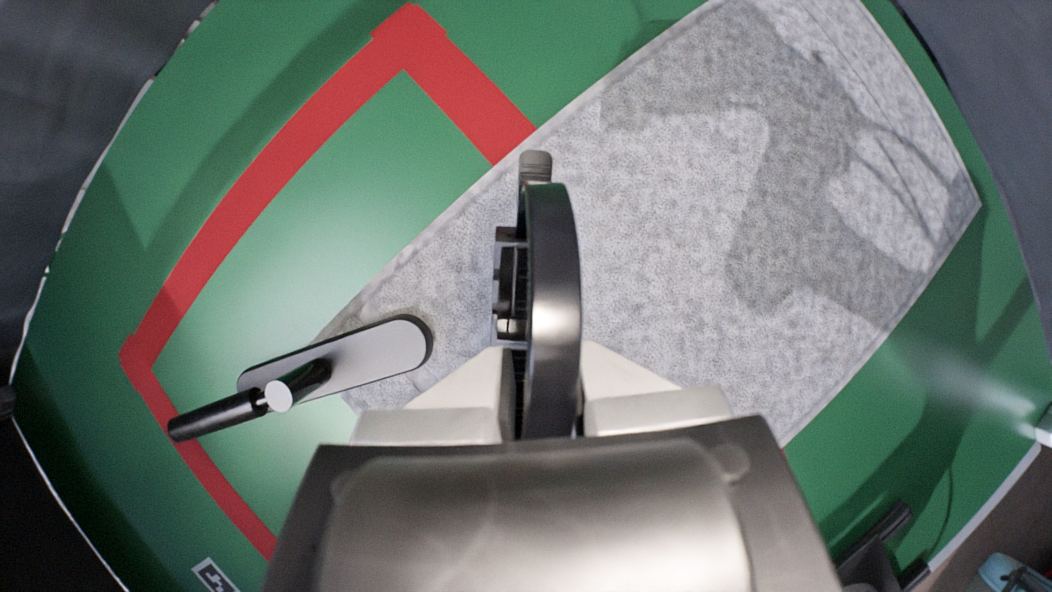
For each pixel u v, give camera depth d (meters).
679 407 0.076
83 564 0.393
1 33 0.158
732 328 0.317
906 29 0.270
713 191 0.306
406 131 0.320
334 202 0.330
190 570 0.400
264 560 0.382
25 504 0.367
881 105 0.282
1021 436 0.307
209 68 0.322
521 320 0.142
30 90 0.209
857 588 0.308
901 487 0.326
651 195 0.310
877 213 0.295
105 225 0.350
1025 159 0.230
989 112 0.242
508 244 0.130
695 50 0.293
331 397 0.350
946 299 0.301
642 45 0.299
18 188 0.262
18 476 0.378
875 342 0.309
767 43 0.286
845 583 0.316
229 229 0.339
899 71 0.274
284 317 0.344
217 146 0.331
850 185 0.295
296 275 0.339
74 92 0.253
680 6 0.292
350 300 0.338
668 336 0.321
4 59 0.172
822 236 0.303
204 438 0.368
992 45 0.203
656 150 0.305
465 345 0.332
